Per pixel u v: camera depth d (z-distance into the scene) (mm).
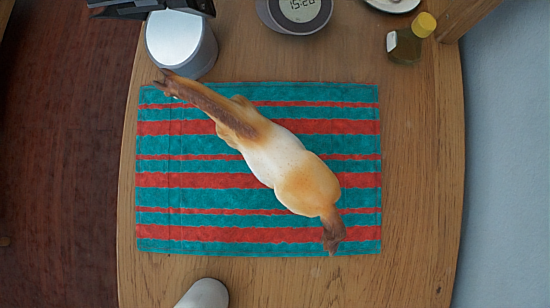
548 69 247
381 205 395
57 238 1203
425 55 411
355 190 392
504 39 324
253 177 392
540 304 228
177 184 390
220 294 346
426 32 322
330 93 400
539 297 233
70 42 1273
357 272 388
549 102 250
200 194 390
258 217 388
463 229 420
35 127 1240
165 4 242
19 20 1285
